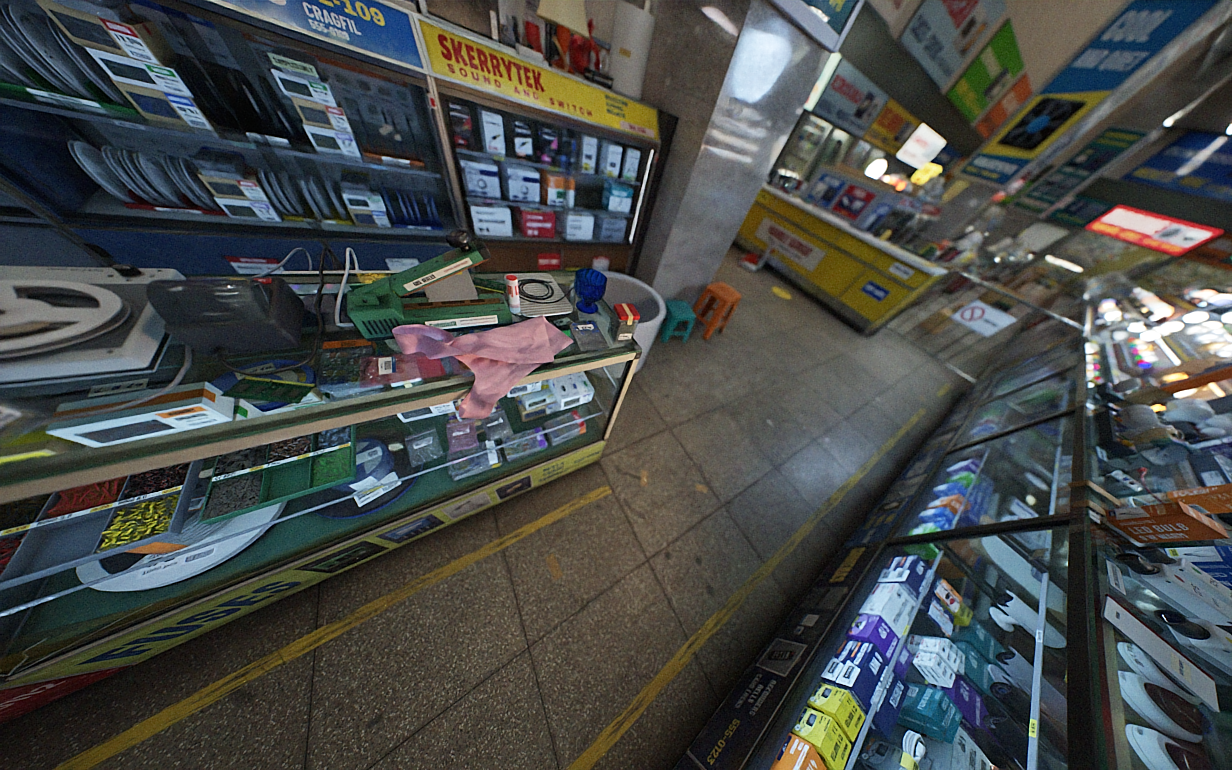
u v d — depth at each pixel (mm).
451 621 1004
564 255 1988
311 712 822
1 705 640
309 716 817
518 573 1140
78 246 1049
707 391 2205
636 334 1696
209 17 859
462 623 1008
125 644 684
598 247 2071
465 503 1044
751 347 2839
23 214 962
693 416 1984
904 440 2466
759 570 1404
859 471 2060
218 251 1185
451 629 991
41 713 745
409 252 1499
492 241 1675
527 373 646
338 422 493
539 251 1888
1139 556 729
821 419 2354
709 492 1617
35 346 392
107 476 386
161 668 814
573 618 1095
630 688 1014
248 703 808
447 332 603
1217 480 1124
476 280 821
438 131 1231
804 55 1520
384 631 950
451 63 1139
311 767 771
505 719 897
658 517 1442
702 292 2764
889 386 3055
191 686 806
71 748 725
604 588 1184
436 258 573
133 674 800
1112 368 2045
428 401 559
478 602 1054
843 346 3432
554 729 910
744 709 919
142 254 1107
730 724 899
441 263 562
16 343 380
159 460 400
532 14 1531
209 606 732
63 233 1015
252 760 759
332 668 877
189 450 409
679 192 1821
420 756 819
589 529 1318
